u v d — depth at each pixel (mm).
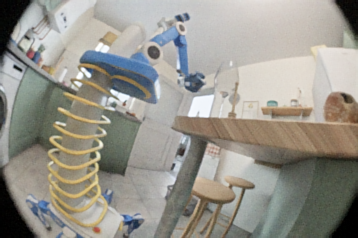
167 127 2301
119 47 375
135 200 901
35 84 333
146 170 1942
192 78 517
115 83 369
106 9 998
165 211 250
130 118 1366
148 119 2027
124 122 1352
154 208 888
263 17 708
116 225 296
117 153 1284
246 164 1087
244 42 1198
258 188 851
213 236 598
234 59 1600
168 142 2326
